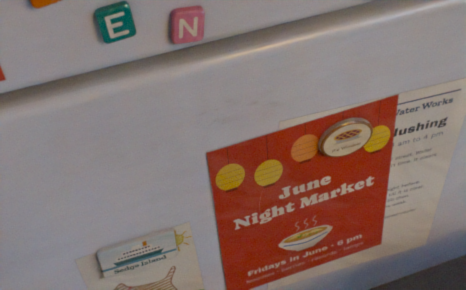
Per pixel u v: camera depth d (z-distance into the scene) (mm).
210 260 817
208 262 818
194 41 593
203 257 809
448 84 746
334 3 624
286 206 794
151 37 585
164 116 647
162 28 583
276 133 710
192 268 815
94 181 673
